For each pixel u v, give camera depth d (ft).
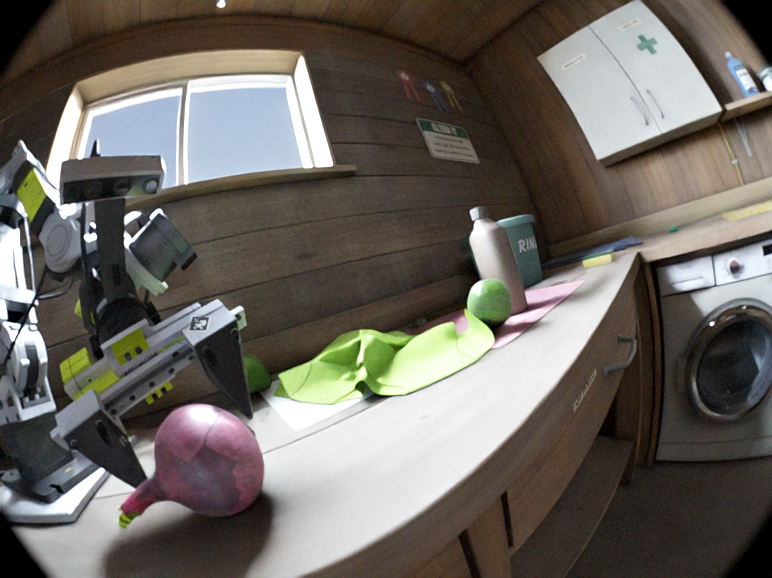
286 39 2.517
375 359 1.170
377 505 0.358
